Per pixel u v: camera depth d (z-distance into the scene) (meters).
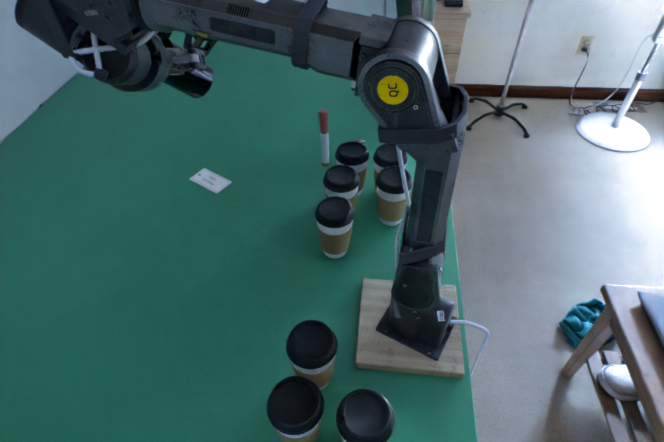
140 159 0.998
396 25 0.387
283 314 0.700
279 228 0.835
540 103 2.827
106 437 0.573
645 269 1.867
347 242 0.753
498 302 1.765
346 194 0.769
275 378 0.625
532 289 1.806
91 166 0.983
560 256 1.927
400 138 0.390
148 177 0.951
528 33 2.599
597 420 1.436
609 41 2.588
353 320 0.689
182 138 1.054
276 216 0.858
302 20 0.364
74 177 0.956
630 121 2.604
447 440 0.562
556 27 2.560
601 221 2.072
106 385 0.623
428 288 0.531
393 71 0.350
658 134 2.560
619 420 1.291
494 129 2.630
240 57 1.359
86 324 0.694
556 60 2.698
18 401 0.609
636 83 2.345
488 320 1.707
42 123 1.113
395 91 0.361
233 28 0.382
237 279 0.751
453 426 0.574
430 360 0.622
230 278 0.753
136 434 0.575
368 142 1.027
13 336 0.681
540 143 2.521
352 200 0.790
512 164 2.390
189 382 0.623
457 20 2.017
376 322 0.667
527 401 1.484
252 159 0.989
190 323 0.691
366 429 0.473
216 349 0.659
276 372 0.631
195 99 1.183
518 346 1.627
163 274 0.762
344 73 0.383
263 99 1.176
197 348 0.661
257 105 1.155
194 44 0.656
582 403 1.475
